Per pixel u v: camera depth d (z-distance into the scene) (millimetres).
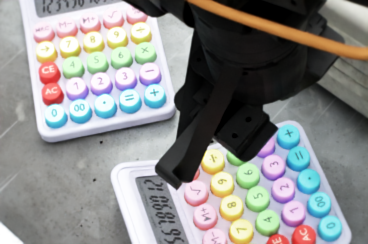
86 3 697
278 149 628
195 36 486
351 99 629
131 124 649
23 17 690
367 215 612
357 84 606
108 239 610
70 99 654
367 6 283
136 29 674
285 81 438
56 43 682
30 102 670
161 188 611
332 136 645
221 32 369
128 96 644
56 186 632
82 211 621
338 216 598
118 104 652
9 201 627
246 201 603
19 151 648
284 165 611
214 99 421
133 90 646
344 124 650
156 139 649
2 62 690
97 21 680
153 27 685
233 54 391
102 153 645
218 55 404
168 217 598
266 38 372
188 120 482
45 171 639
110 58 673
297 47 409
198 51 474
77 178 635
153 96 643
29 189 632
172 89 656
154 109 648
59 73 663
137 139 650
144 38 672
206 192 602
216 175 608
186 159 454
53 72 657
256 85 430
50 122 636
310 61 489
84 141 651
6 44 699
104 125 643
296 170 616
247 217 602
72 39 672
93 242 609
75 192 629
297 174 617
